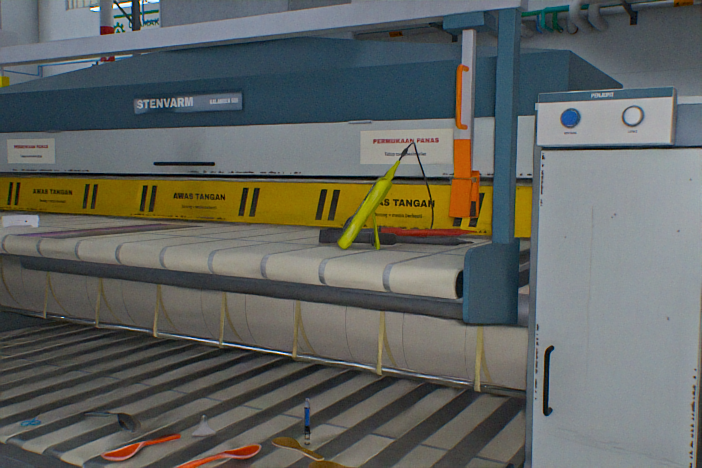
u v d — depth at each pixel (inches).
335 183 88.37
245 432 79.21
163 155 99.61
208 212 99.12
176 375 101.19
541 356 61.78
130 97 102.13
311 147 87.08
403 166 80.96
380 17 60.52
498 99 56.05
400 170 81.19
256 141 91.26
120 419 79.26
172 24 106.99
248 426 81.35
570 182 59.48
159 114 99.54
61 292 114.29
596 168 58.36
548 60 72.04
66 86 109.70
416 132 79.83
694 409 55.98
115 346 117.78
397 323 83.40
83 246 74.49
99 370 103.57
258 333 96.23
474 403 89.90
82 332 128.32
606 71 344.32
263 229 91.16
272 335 95.03
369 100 82.66
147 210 105.05
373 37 400.47
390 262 58.19
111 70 108.89
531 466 63.78
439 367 83.93
